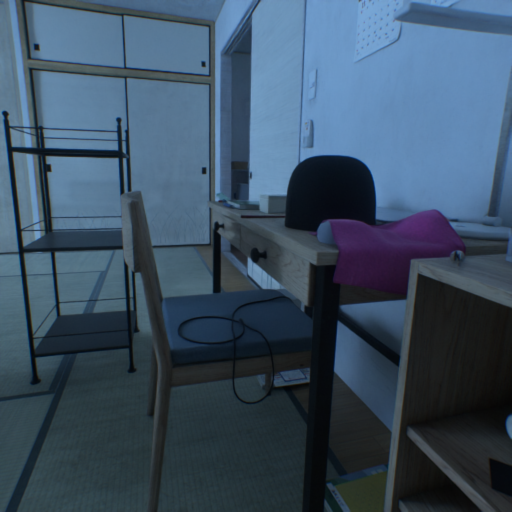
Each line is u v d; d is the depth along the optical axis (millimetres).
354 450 1109
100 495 940
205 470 1023
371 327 1281
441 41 933
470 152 862
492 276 421
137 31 3550
